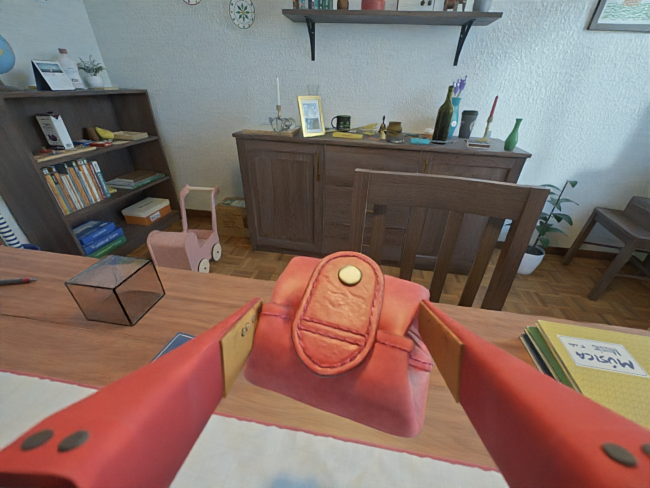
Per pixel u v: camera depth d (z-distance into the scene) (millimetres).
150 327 410
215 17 1628
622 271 1908
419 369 153
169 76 1840
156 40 1740
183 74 1820
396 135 1627
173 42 1731
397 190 616
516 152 1342
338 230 1734
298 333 125
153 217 2087
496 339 415
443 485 259
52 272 512
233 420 302
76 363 354
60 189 1455
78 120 1708
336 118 1680
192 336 381
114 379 338
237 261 1838
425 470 269
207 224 2282
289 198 1671
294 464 269
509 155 1347
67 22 1621
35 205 1396
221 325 106
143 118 1930
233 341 106
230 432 292
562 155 1723
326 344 123
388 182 608
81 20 1695
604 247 1988
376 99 1722
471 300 701
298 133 1580
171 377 72
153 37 1734
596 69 1483
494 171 1412
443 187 599
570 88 1543
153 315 430
